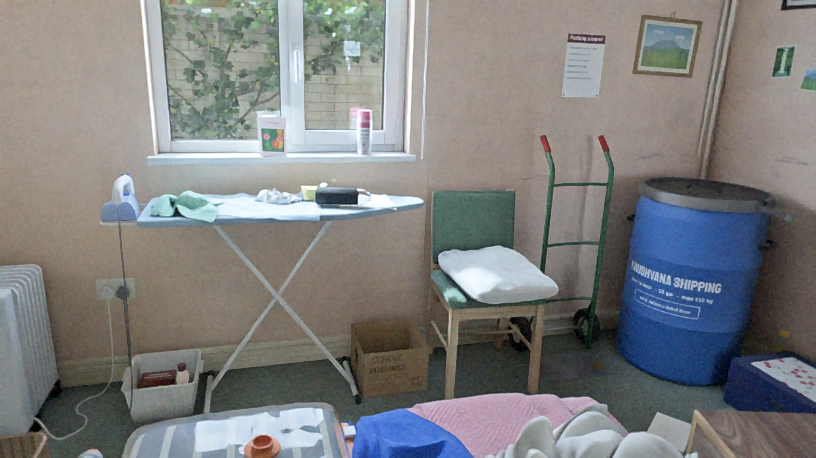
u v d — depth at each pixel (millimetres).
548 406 1391
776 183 2661
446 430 1261
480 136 2638
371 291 2704
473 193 2604
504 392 2489
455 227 2600
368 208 2198
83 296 2344
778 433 1525
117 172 2249
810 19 2468
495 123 2641
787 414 1614
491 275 2202
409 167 2584
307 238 2543
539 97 2667
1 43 2025
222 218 1994
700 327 2489
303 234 2532
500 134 2664
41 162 2165
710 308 2460
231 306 2532
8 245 2213
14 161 2139
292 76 2401
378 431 1264
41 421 2178
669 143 2944
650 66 2781
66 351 2387
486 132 2641
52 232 2244
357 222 2588
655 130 2898
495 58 2553
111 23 2102
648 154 2927
